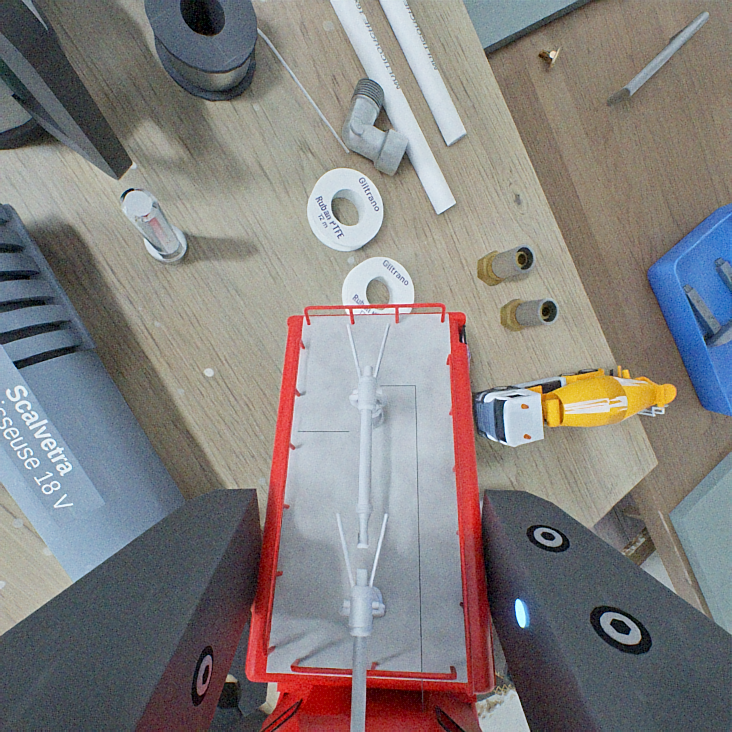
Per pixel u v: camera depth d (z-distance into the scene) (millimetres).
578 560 75
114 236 242
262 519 287
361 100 263
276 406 283
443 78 301
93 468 195
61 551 197
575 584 69
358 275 277
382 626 88
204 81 239
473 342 330
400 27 275
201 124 251
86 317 241
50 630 60
